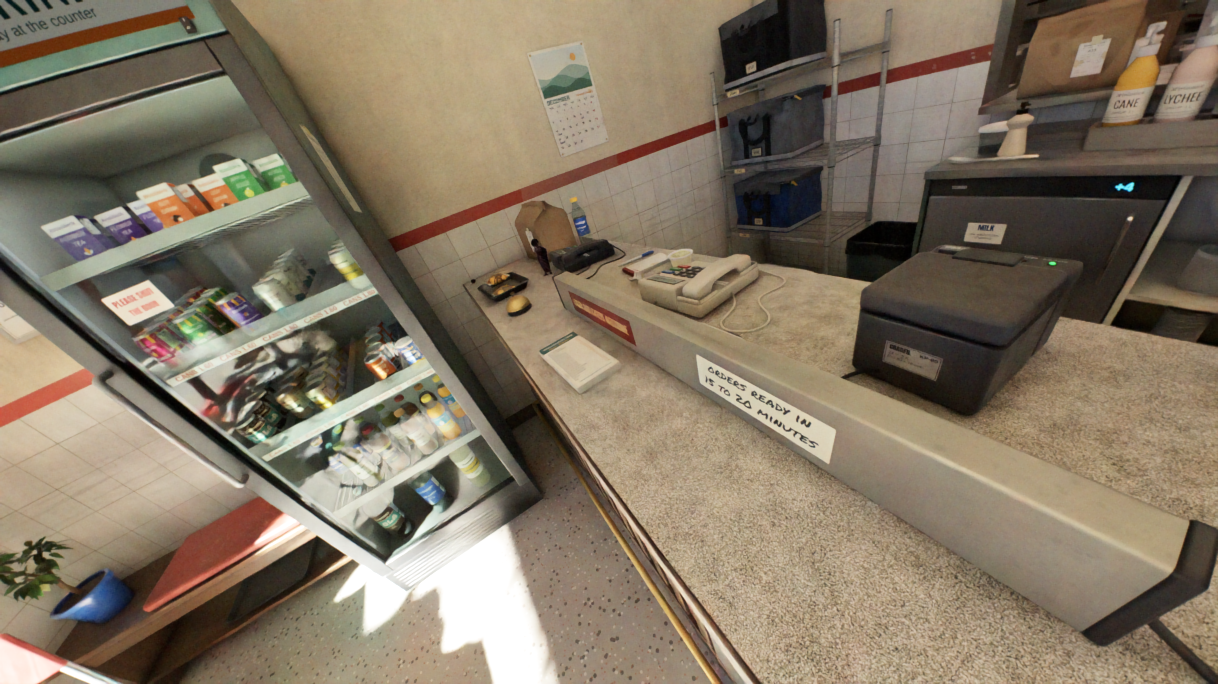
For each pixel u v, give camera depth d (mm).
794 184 1803
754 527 338
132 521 1281
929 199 1269
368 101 1219
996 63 1235
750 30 1565
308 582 1402
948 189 1205
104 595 1114
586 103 1608
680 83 1814
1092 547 182
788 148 1724
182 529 1384
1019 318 293
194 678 1292
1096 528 180
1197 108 783
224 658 1336
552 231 1444
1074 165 913
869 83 1612
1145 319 1211
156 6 559
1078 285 1034
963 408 358
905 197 1732
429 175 1404
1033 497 203
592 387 619
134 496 1259
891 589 265
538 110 1520
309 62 1100
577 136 1646
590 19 1484
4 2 470
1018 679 204
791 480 367
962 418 364
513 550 1406
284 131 716
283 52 1059
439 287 1585
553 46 1453
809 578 289
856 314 570
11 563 989
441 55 1275
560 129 1595
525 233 1507
